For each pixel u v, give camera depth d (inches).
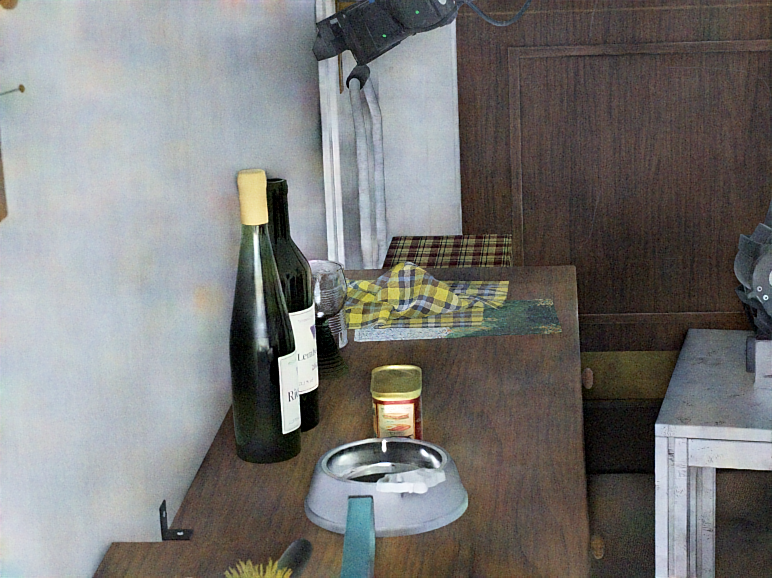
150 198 75.99
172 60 80.85
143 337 74.26
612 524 145.03
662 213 167.40
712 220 167.18
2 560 55.11
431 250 125.06
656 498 90.08
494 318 101.91
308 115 124.80
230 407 89.41
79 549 63.87
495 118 166.35
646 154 166.06
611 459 158.21
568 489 77.29
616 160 166.45
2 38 56.05
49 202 60.90
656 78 164.13
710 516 105.06
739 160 165.49
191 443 83.47
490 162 167.49
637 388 172.08
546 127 166.18
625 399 172.51
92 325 66.20
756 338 93.02
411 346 97.68
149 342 75.32
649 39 163.25
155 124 77.19
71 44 64.03
